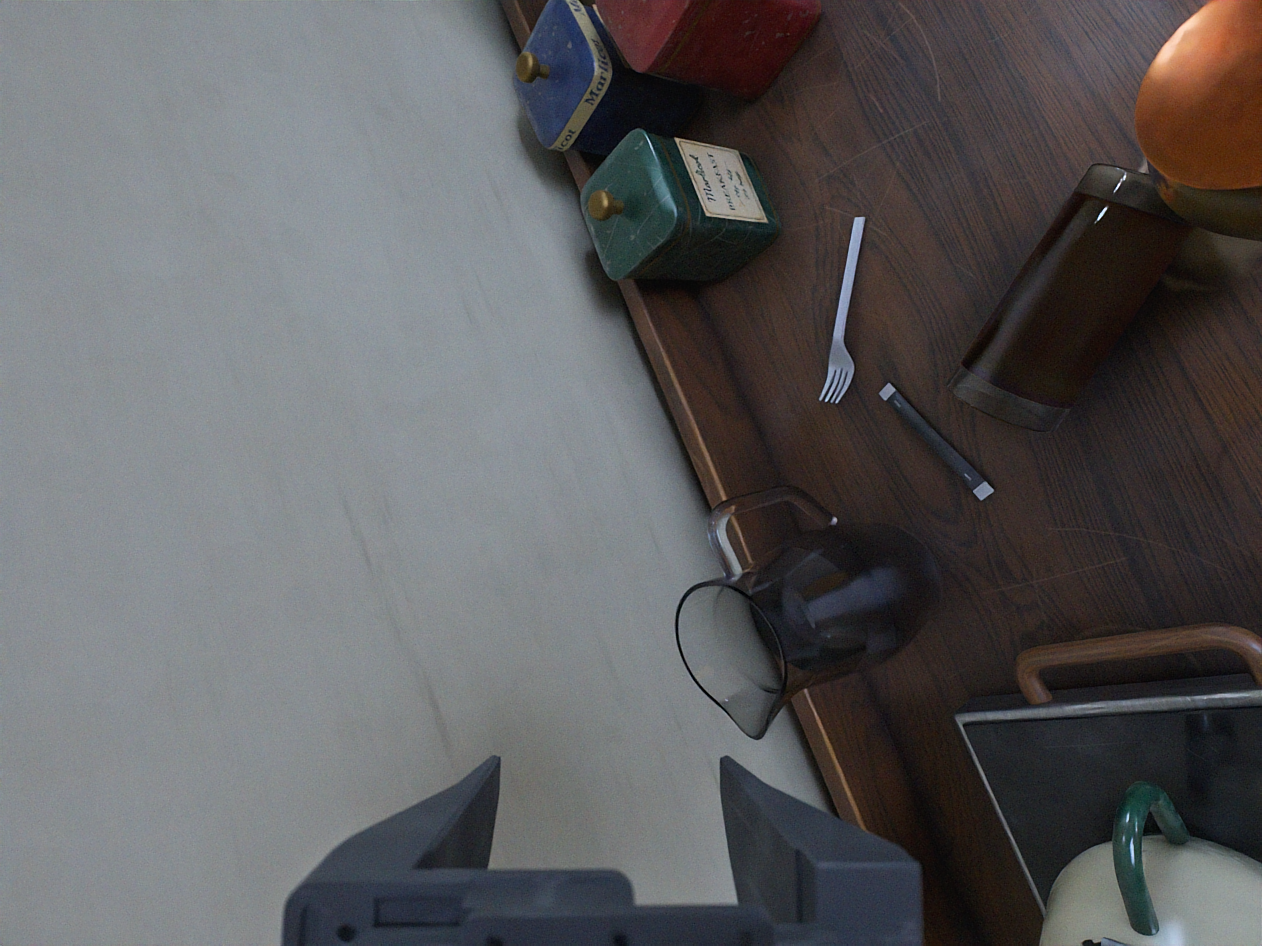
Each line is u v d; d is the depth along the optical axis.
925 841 0.559
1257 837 0.368
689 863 0.484
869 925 0.131
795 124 0.544
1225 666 0.402
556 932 0.112
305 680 0.392
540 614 0.488
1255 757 0.362
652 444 0.607
